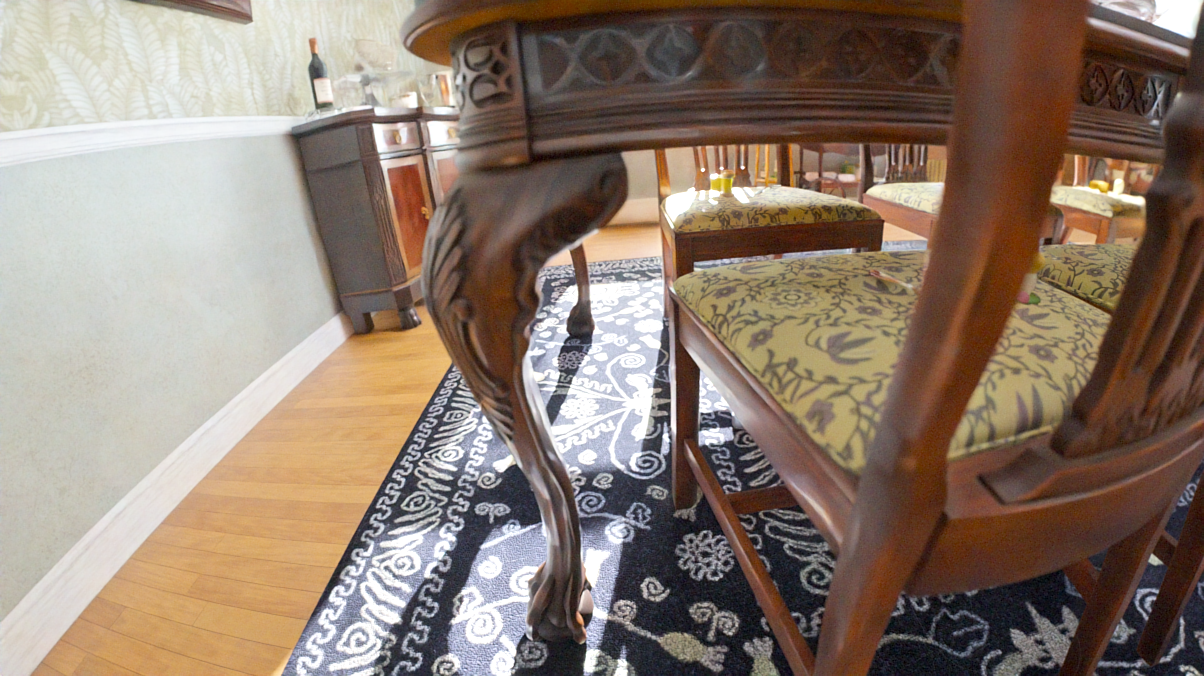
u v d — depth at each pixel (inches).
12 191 19.45
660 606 23.59
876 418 10.65
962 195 5.67
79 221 25.57
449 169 77.01
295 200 57.07
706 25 11.56
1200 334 5.94
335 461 39.10
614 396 45.15
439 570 27.18
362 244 62.77
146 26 29.60
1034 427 9.85
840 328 14.43
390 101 79.74
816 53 11.73
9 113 18.27
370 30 77.39
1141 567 10.63
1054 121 4.21
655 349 53.66
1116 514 7.69
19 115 19.11
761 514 28.90
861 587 9.69
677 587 24.63
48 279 22.91
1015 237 5.23
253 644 21.40
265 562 27.70
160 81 32.62
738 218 36.92
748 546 19.53
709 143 12.63
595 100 12.40
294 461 39.33
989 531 8.02
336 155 57.03
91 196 26.58
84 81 24.30
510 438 16.40
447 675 20.38
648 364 50.47
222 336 42.75
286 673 19.77
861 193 52.22
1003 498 7.90
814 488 12.04
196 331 38.99
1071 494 7.52
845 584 10.43
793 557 25.21
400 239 65.37
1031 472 7.86
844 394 11.67
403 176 65.20
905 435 7.97
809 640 20.04
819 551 25.21
